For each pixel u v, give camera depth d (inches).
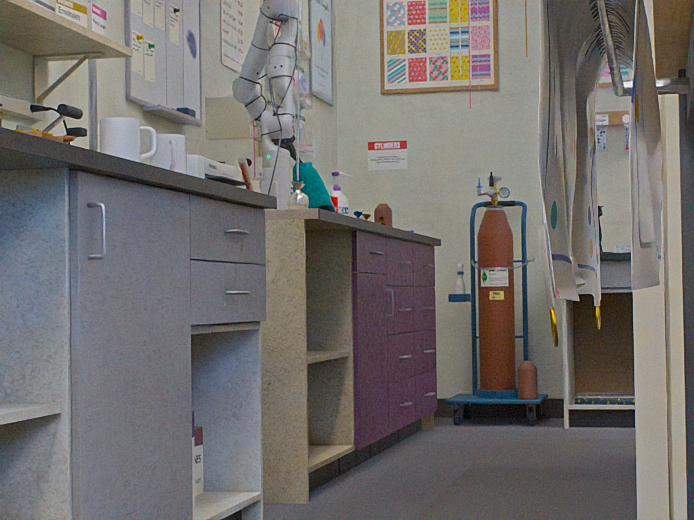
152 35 183.41
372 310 202.03
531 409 279.27
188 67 197.23
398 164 286.55
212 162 136.75
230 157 217.25
